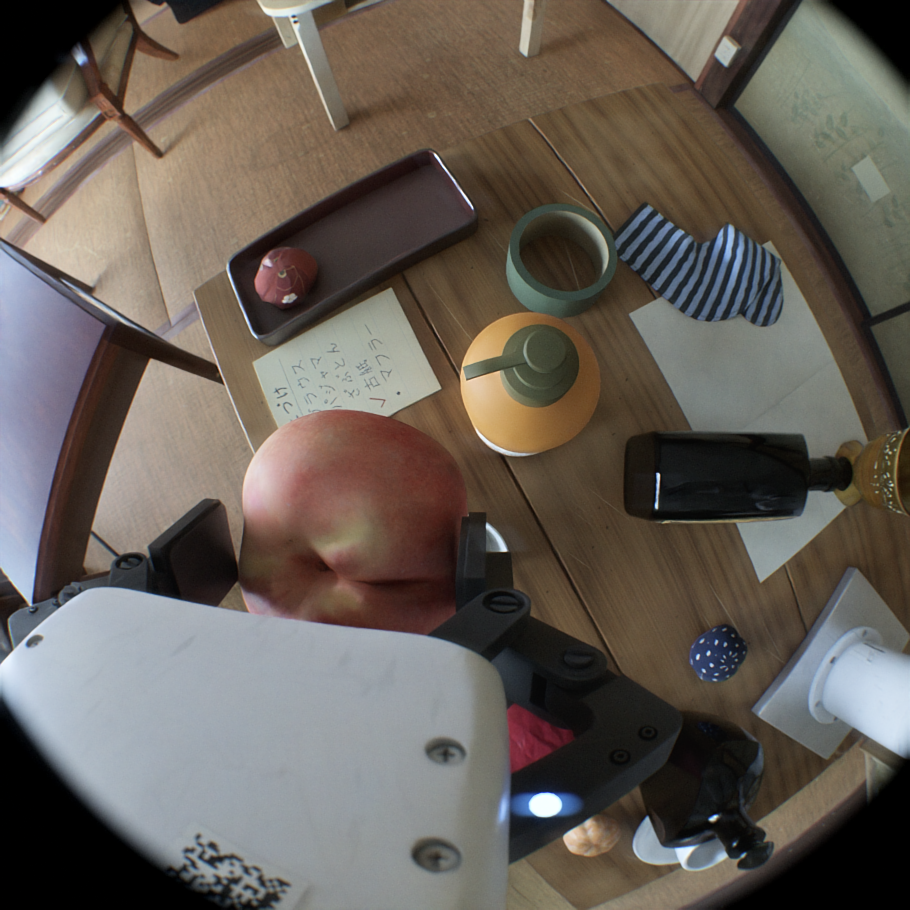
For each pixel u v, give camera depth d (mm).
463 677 73
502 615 102
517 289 433
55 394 578
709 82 1166
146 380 1153
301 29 786
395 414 441
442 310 451
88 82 749
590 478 437
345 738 56
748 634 422
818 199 1115
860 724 304
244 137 1224
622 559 430
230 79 1253
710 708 414
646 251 454
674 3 1030
